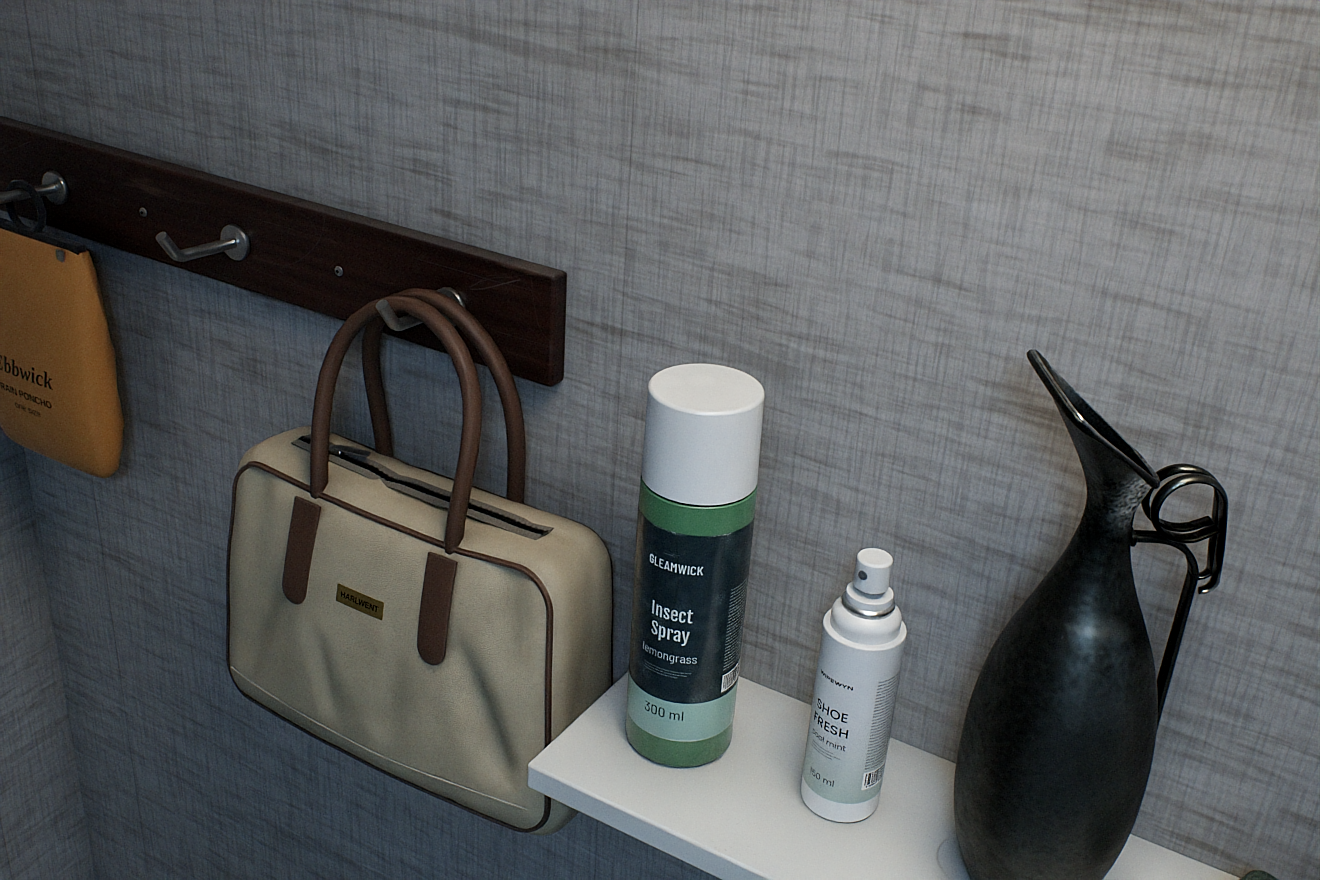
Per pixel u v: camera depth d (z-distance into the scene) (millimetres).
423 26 871
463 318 887
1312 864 762
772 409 838
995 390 758
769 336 821
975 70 701
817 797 808
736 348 836
